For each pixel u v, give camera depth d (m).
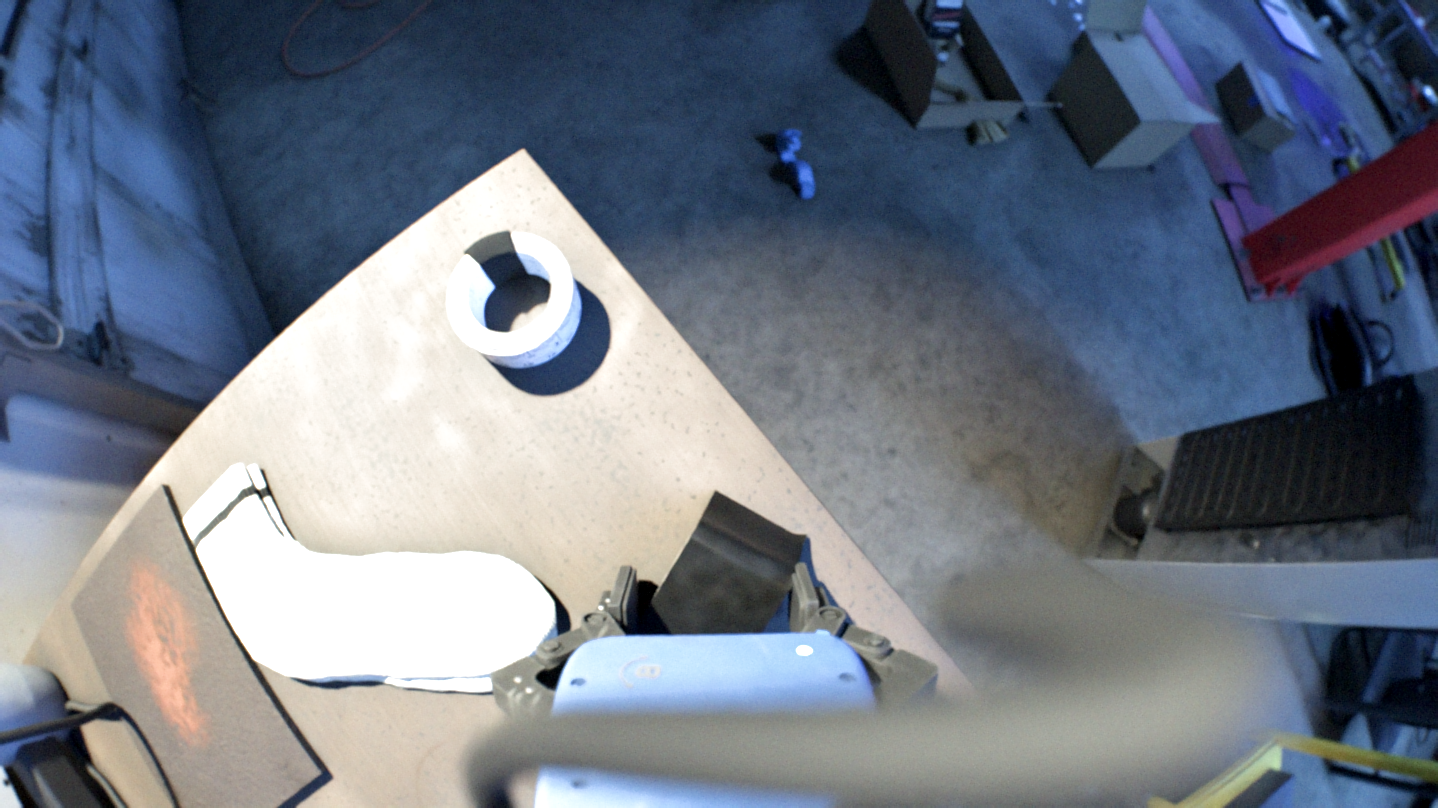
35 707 0.158
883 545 1.234
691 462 0.284
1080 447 1.334
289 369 0.269
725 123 1.405
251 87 1.303
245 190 1.235
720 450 0.286
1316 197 1.195
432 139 1.318
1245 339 1.490
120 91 0.770
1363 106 2.186
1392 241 1.863
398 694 0.244
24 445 0.322
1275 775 0.943
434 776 0.237
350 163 1.282
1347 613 0.628
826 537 0.283
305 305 1.197
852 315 1.332
